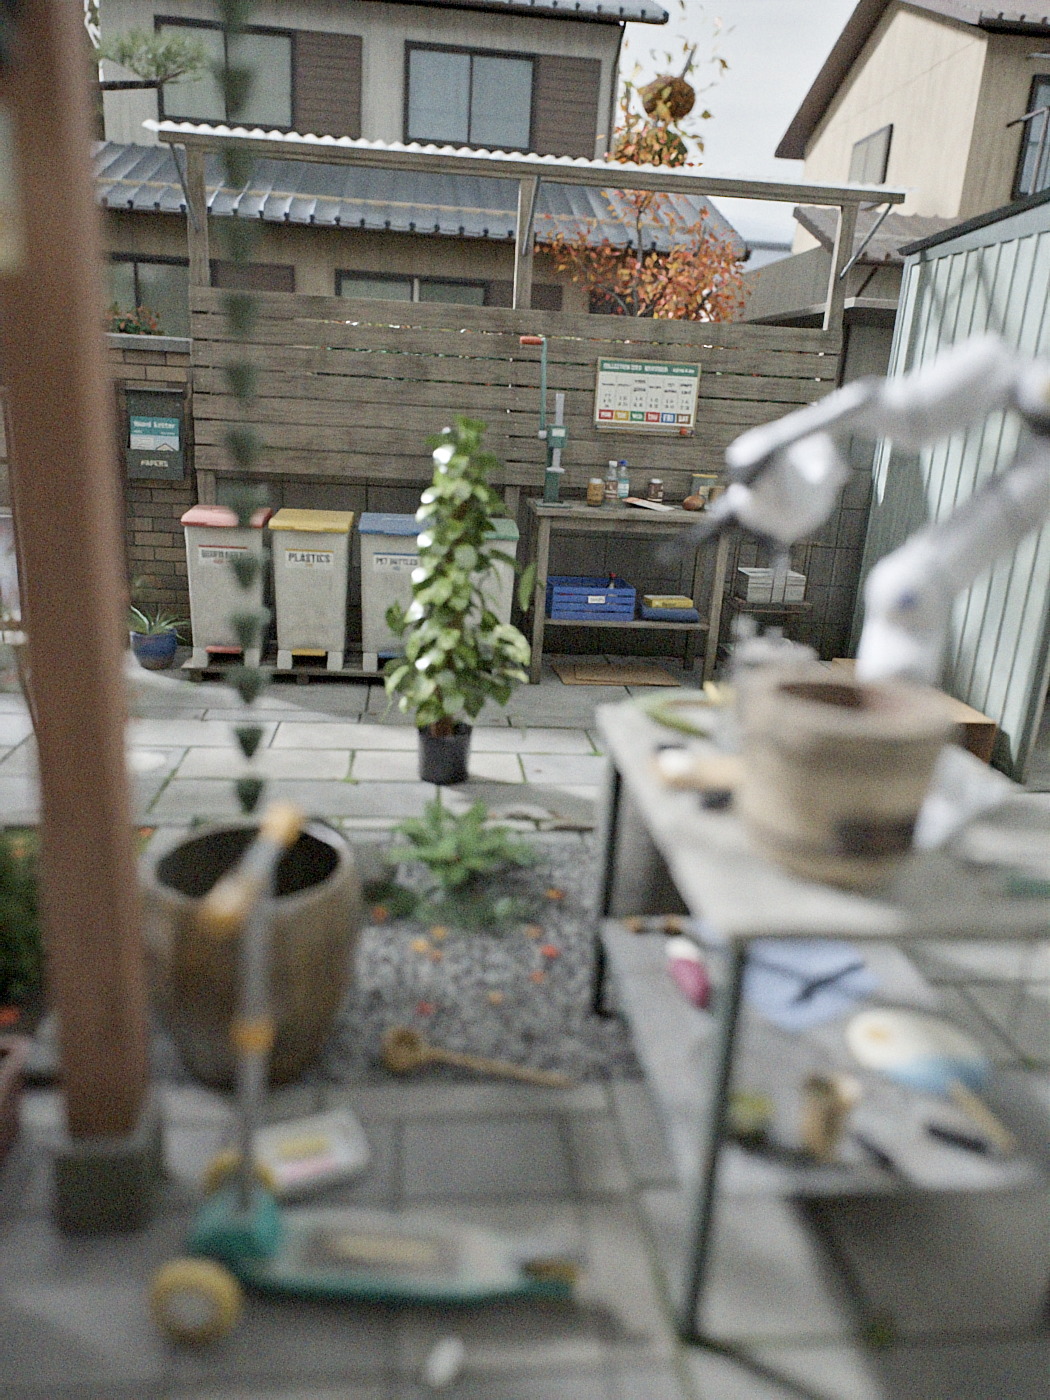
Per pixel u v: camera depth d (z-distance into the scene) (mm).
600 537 5041
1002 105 12451
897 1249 1607
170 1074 1912
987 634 3880
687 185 3993
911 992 1900
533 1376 1365
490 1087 1921
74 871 1388
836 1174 1437
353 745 3681
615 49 12745
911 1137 1519
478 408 4799
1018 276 3748
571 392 4610
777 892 1292
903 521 4571
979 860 1377
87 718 1327
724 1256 1575
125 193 10838
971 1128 1547
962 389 1438
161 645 4421
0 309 1176
